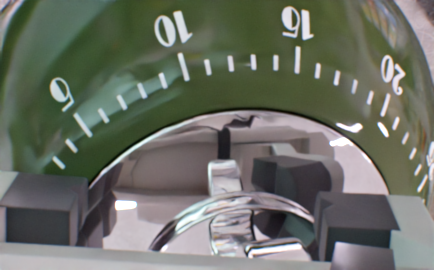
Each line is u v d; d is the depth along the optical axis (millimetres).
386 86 158
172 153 145
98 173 147
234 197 148
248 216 145
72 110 148
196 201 147
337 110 151
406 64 165
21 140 152
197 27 148
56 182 140
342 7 158
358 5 161
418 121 164
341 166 152
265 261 96
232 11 150
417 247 125
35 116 151
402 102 161
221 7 150
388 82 159
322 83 150
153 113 145
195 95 145
